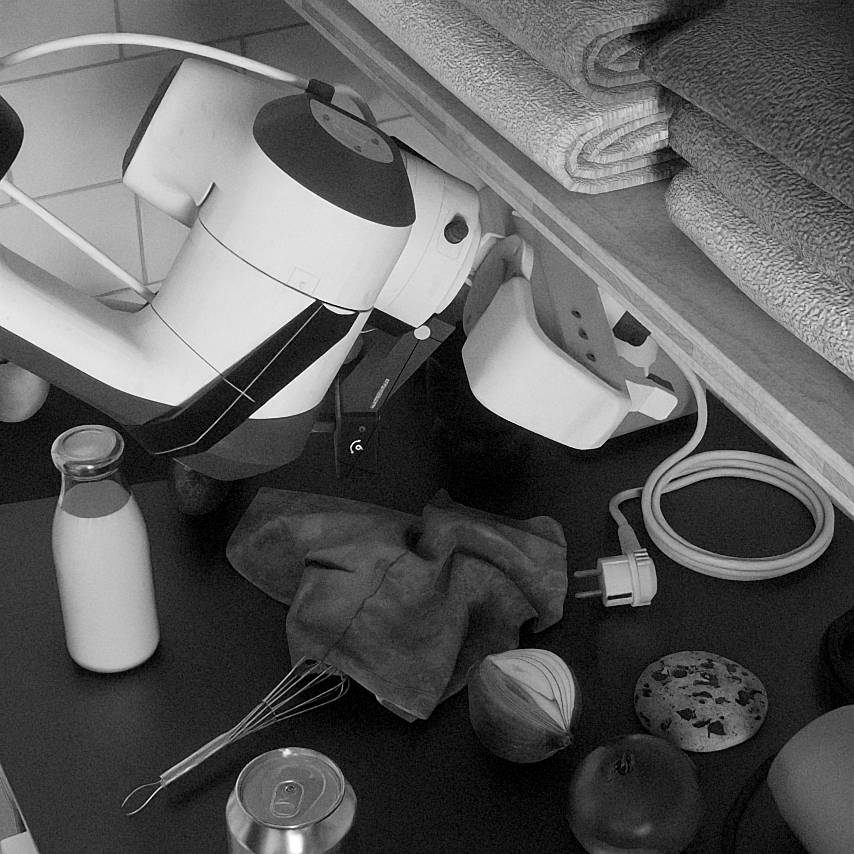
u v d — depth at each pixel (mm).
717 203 772
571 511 1385
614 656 1257
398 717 1211
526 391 966
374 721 1208
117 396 882
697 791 1086
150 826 1135
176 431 887
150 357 888
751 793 1150
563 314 1015
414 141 1653
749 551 1347
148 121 934
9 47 1438
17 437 1463
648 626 1281
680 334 760
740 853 1116
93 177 1529
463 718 1210
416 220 975
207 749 1161
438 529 1304
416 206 976
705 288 776
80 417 1485
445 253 982
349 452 1070
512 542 1314
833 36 741
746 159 742
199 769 1174
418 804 1149
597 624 1283
